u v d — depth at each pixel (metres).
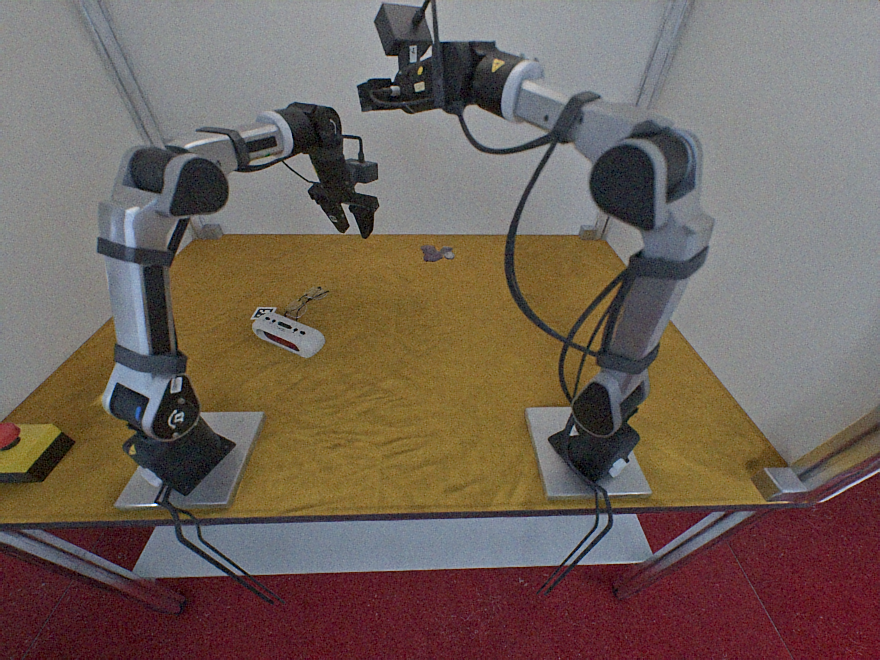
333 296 0.871
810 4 0.520
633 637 0.938
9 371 0.603
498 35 0.802
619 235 1.042
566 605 0.986
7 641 0.910
